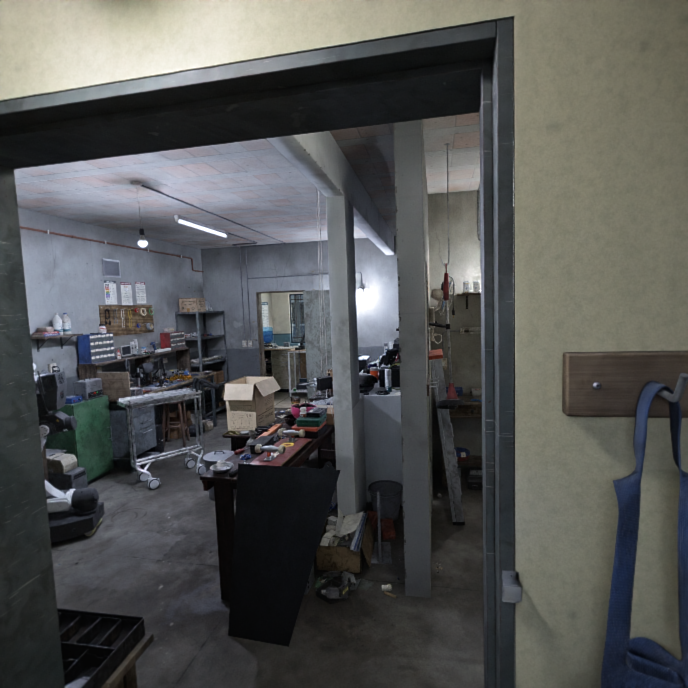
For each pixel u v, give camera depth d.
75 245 5.152
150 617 2.640
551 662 0.536
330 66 0.534
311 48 0.527
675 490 0.490
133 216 5.060
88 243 5.346
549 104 0.481
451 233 4.516
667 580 0.501
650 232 0.472
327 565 2.986
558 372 0.504
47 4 0.594
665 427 0.487
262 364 7.932
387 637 2.412
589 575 0.518
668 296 0.474
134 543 3.498
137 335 6.194
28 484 0.881
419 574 2.722
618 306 0.485
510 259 0.505
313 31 0.525
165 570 3.116
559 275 0.494
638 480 0.452
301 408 3.437
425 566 2.709
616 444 0.498
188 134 0.723
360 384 4.043
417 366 2.605
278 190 4.176
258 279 7.733
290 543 2.449
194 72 0.562
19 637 0.857
